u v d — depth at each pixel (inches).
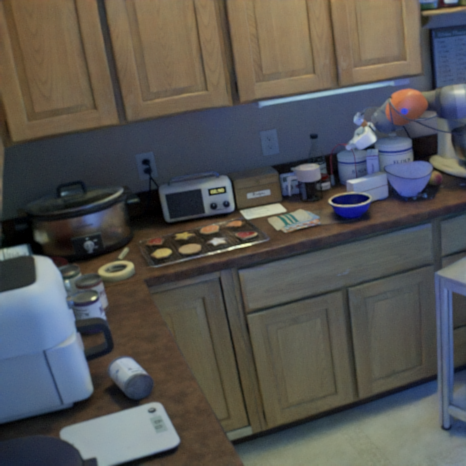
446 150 113.79
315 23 93.30
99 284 73.25
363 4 95.19
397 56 100.04
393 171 104.54
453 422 99.96
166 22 85.46
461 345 107.33
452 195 100.68
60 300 54.99
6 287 53.42
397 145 108.58
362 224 92.90
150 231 97.60
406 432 100.49
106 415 55.79
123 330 70.07
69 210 86.23
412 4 98.11
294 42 93.05
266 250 87.69
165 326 70.25
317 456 97.08
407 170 104.93
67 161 98.50
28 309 52.60
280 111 109.28
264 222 97.01
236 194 102.72
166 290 85.68
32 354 53.69
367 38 97.10
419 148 120.81
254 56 91.78
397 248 96.25
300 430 103.34
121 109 87.51
